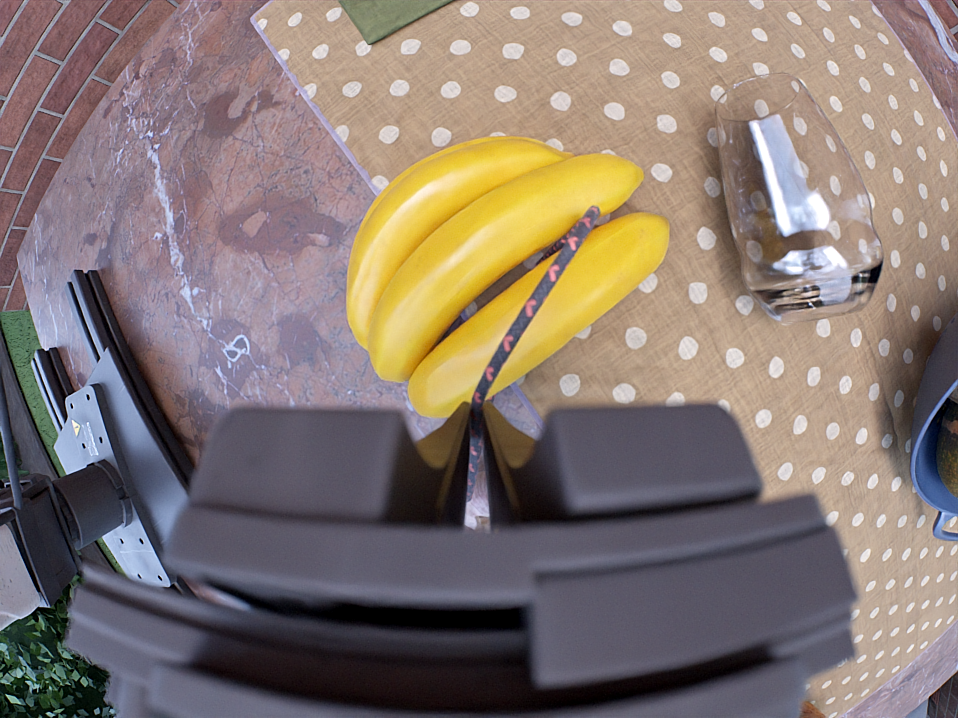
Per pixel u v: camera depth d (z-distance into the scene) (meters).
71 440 0.284
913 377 0.213
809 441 0.234
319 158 0.252
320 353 0.270
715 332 0.234
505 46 0.224
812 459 0.235
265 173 0.258
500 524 0.084
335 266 0.260
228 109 0.255
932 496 0.190
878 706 0.253
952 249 0.190
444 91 0.234
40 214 0.301
